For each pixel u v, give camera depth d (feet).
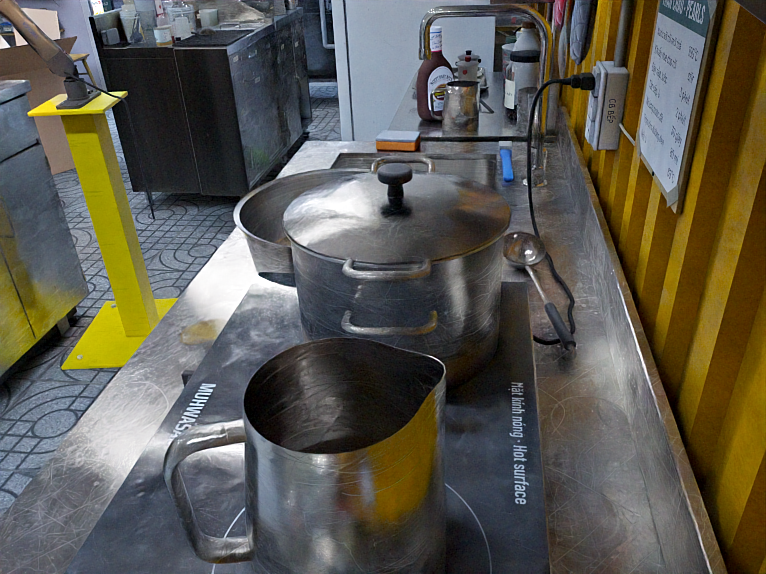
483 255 2.006
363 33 7.825
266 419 1.541
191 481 1.891
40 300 7.354
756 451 1.535
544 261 3.460
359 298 1.976
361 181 2.311
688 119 2.078
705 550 1.556
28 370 7.483
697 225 2.078
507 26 9.540
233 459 1.961
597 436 2.312
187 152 10.863
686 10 2.148
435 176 2.342
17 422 6.703
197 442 1.294
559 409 2.444
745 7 1.086
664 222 2.509
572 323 2.904
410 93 6.750
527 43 5.859
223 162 10.764
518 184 4.430
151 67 10.202
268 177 12.705
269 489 1.282
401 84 8.069
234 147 10.596
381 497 1.262
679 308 2.238
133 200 11.937
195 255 9.877
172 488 1.317
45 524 2.070
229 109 10.275
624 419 2.383
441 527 1.460
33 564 1.942
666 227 2.514
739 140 1.902
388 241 1.934
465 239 1.955
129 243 7.348
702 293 2.164
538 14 3.861
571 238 3.685
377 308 1.977
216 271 3.511
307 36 16.252
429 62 5.608
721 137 1.925
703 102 2.007
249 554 1.490
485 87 6.602
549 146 5.097
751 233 1.647
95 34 10.056
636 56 2.982
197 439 1.299
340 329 2.075
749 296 1.724
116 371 7.398
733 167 1.939
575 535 1.954
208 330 3.006
